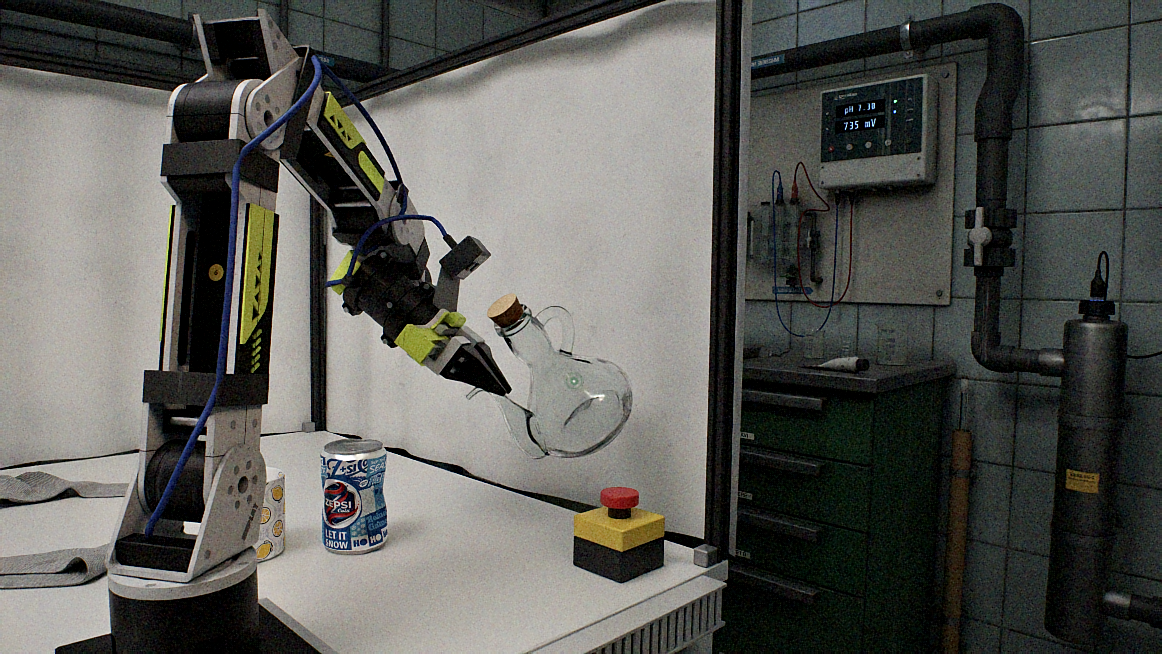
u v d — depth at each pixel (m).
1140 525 1.549
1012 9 1.603
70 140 1.144
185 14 1.886
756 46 2.171
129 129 1.208
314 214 1.406
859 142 1.861
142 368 1.248
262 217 0.526
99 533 0.827
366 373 1.342
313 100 0.588
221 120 0.505
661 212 0.863
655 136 0.864
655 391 0.878
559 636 0.612
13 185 1.096
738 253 0.793
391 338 0.763
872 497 1.523
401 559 0.776
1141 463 1.546
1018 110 1.693
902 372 1.570
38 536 0.809
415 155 1.217
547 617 0.645
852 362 1.548
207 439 0.487
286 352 1.411
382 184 0.716
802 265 2.081
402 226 0.765
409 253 0.813
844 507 1.543
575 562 0.764
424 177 1.197
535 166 1.009
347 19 2.216
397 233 0.753
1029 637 1.708
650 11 0.862
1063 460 1.470
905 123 1.778
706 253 0.834
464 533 0.862
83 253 1.163
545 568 0.759
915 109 1.760
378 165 0.709
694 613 0.699
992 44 1.622
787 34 2.100
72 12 1.613
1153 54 1.503
